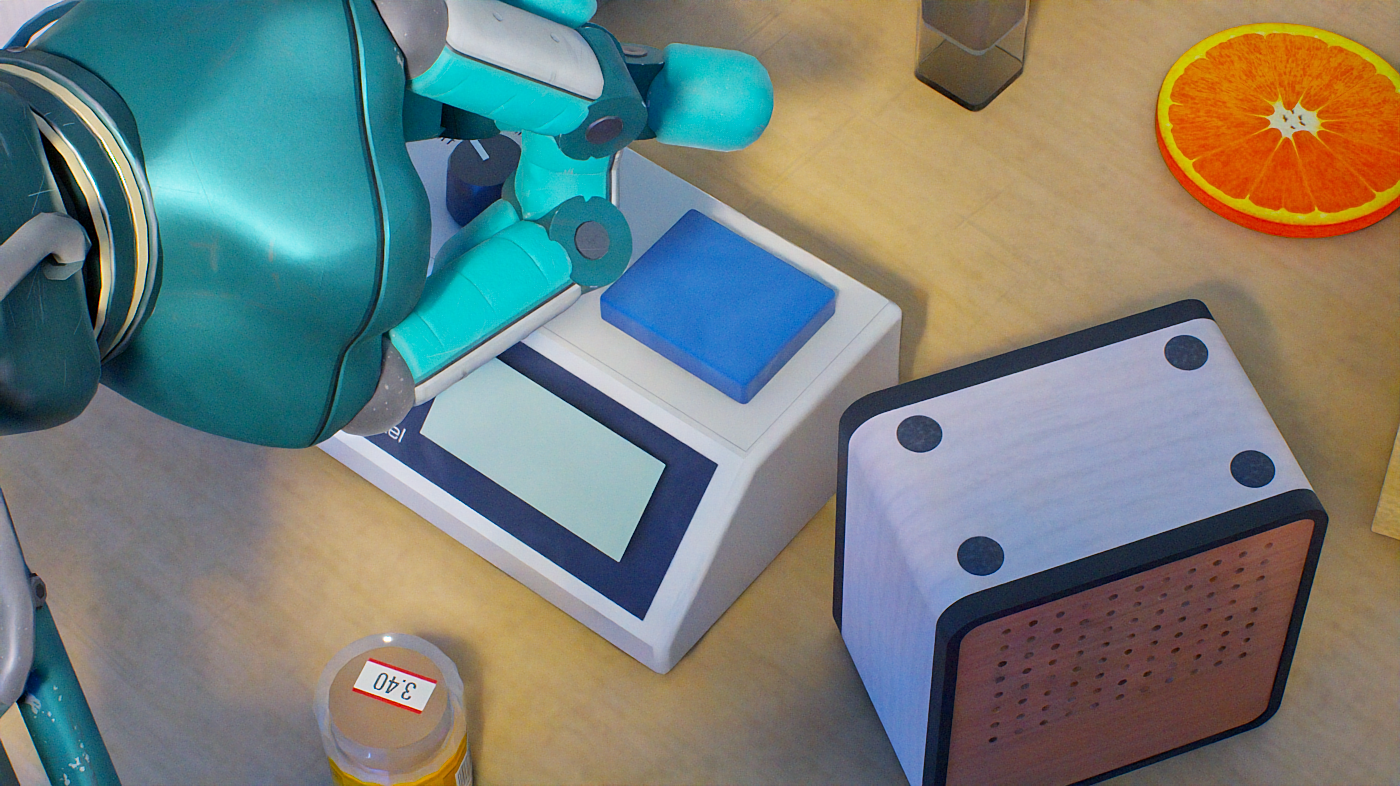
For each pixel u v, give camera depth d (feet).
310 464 2.497
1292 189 2.641
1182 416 2.147
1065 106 2.730
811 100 2.737
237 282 1.702
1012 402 2.157
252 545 2.448
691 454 2.301
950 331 2.573
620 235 1.914
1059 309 2.586
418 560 2.438
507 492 2.375
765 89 2.080
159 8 1.729
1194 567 2.105
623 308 2.339
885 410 2.154
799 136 2.710
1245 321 2.576
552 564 2.360
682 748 2.328
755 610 2.404
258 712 2.352
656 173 2.456
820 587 2.417
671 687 2.362
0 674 1.456
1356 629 2.383
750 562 2.372
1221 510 2.097
